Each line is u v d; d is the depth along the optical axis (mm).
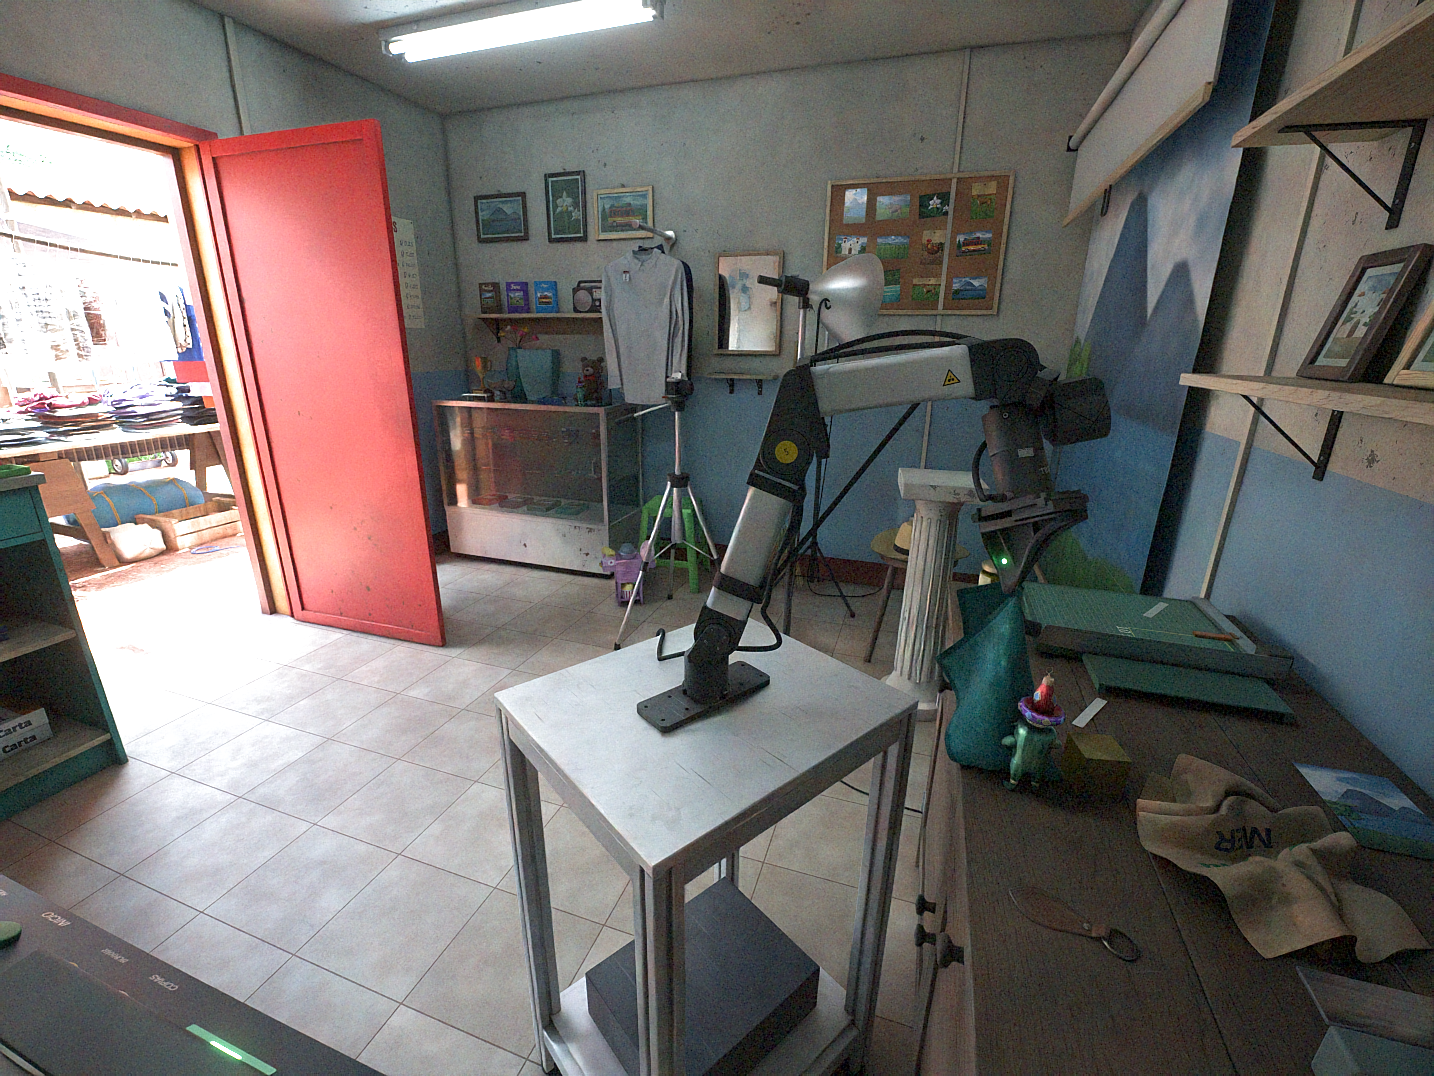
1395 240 868
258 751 1965
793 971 1044
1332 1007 427
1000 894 581
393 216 3206
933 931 958
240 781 1829
